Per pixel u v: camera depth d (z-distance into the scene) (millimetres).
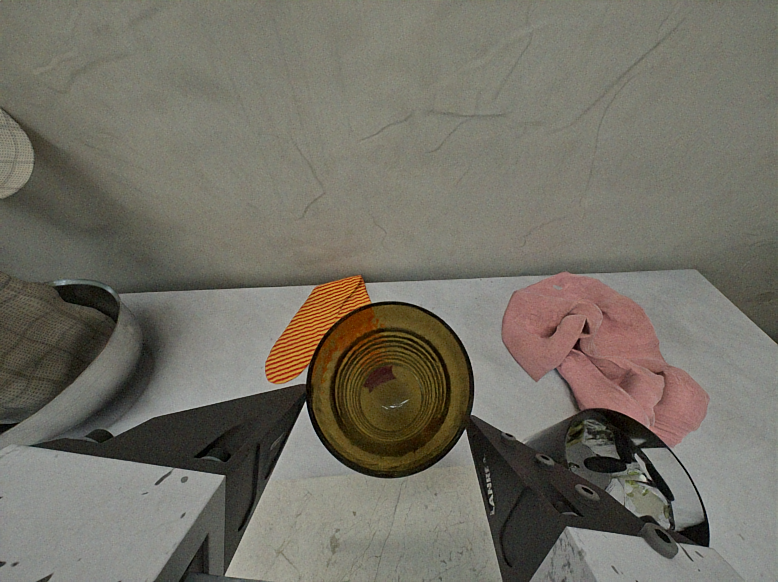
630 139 244
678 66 200
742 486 222
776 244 388
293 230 307
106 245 308
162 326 318
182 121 209
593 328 274
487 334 315
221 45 174
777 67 204
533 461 89
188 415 72
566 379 268
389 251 347
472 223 316
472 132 230
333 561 190
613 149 251
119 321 232
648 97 216
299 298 348
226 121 211
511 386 275
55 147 218
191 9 160
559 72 198
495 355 298
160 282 369
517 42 182
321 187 264
